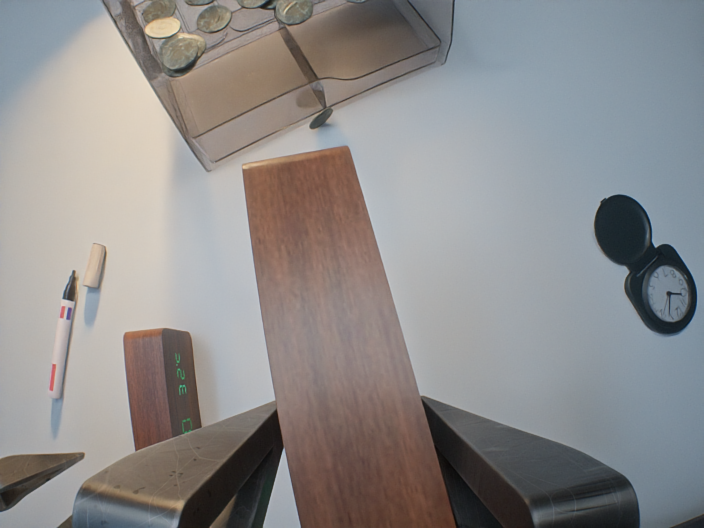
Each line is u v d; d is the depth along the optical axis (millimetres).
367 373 113
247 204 135
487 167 442
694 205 437
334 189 138
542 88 460
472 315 414
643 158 447
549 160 444
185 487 71
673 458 386
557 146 447
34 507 372
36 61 471
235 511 103
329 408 109
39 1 491
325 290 123
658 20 487
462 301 417
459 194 436
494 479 79
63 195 435
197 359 405
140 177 439
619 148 448
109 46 472
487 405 399
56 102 458
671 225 433
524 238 428
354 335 118
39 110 456
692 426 392
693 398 398
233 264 422
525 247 427
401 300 417
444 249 426
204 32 315
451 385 402
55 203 434
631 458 387
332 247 129
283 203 136
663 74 470
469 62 465
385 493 100
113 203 433
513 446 90
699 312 415
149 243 426
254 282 419
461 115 452
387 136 447
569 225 431
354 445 105
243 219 430
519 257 425
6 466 238
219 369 404
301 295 122
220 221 430
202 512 72
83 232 428
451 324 413
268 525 377
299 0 318
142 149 445
